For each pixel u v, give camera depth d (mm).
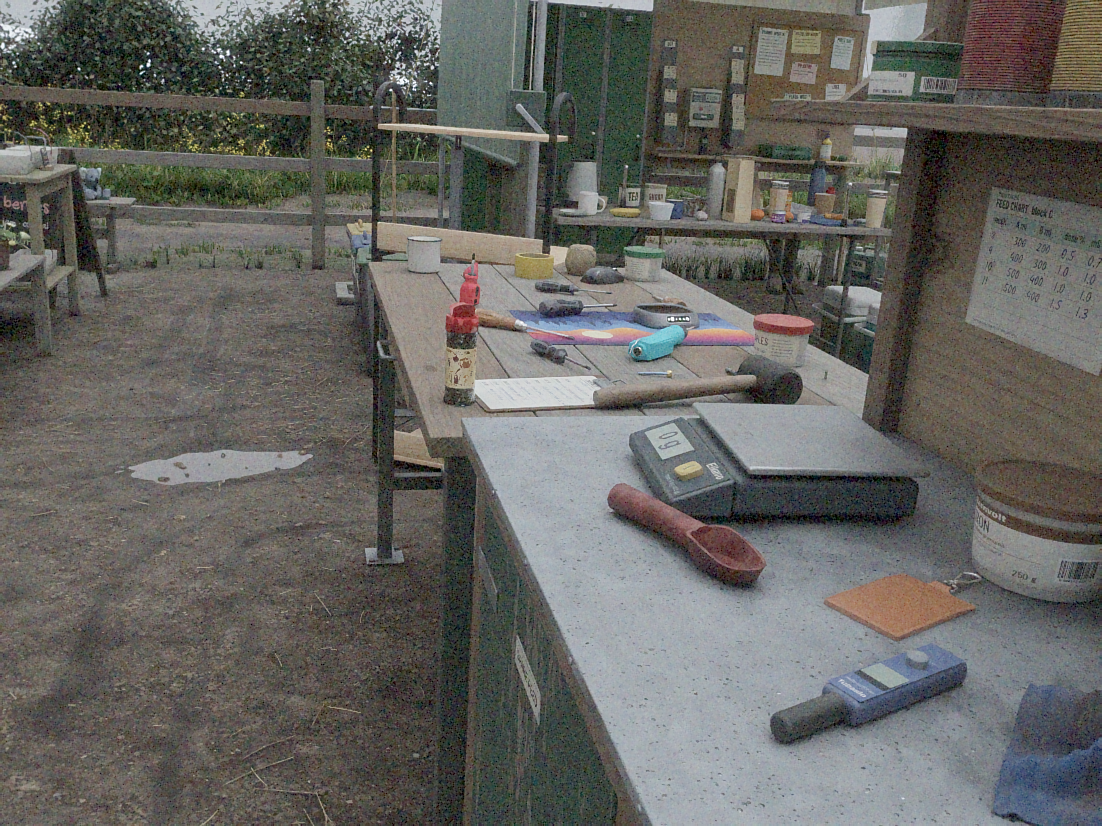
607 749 647
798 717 635
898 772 616
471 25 5356
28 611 2410
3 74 12452
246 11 13452
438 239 2519
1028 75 888
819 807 580
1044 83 895
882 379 1275
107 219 6438
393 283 2334
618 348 1853
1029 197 1047
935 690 695
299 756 1950
